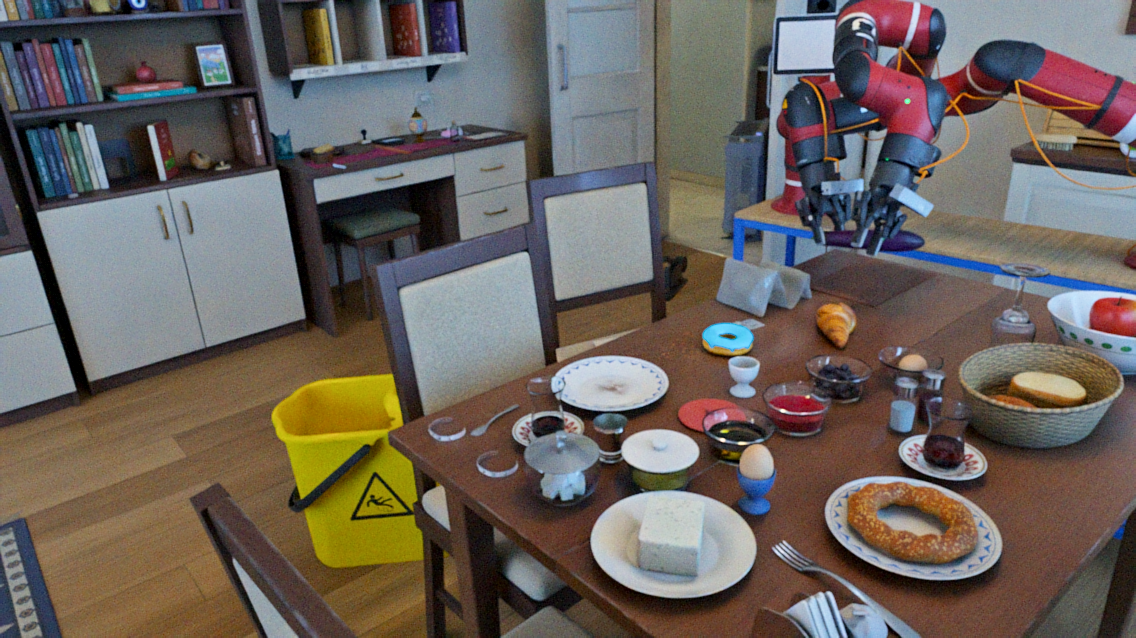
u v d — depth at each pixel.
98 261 3.004
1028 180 2.584
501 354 1.695
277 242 3.434
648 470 1.058
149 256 3.115
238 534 0.757
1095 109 1.558
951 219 2.241
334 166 3.349
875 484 1.016
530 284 1.720
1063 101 1.577
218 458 2.666
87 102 2.961
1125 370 1.322
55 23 2.738
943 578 0.882
